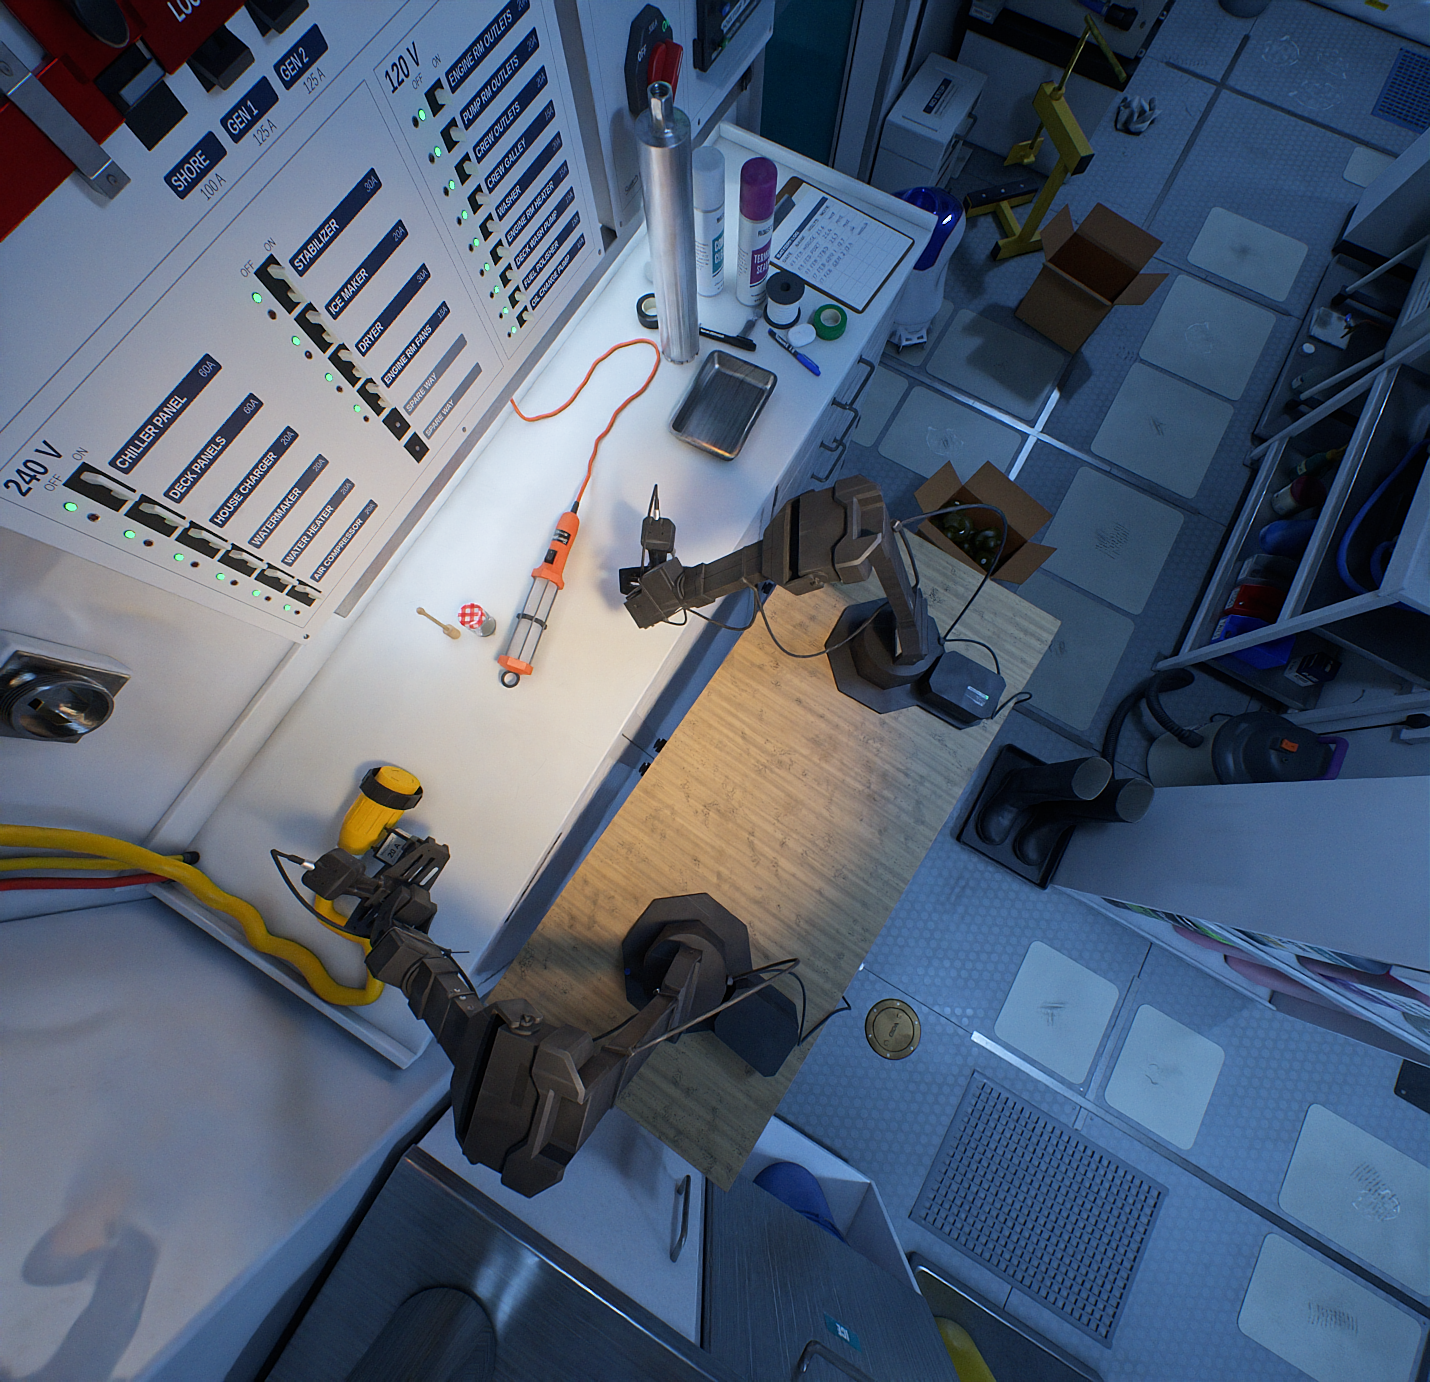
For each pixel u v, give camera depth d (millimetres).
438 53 487
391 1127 683
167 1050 614
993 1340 1404
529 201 647
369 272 529
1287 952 1145
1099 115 1933
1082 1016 1561
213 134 390
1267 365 1979
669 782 822
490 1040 392
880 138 1915
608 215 792
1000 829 1606
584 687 867
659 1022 520
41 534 417
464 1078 390
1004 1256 1446
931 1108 1518
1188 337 2000
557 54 585
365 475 639
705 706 845
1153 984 1578
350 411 584
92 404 405
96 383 401
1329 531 1400
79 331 381
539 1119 347
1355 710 1470
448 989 460
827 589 881
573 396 962
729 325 997
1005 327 2010
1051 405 1946
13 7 292
